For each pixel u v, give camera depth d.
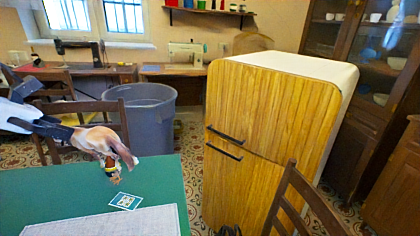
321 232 1.394
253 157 0.919
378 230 1.273
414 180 1.075
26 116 0.393
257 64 0.826
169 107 1.492
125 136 1.058
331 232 0.497
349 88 0.770
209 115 1.002
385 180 1.214
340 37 1.510
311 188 0.566
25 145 1.993
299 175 0.610
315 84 0.661
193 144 2.227
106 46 2.036
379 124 1.265
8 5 1.678
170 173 0.736
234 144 0.971
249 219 1.077
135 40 2.305
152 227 0.545
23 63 1.960
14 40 1.867
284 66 0.833
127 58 2.166
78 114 1.500
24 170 0.696
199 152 2.106
